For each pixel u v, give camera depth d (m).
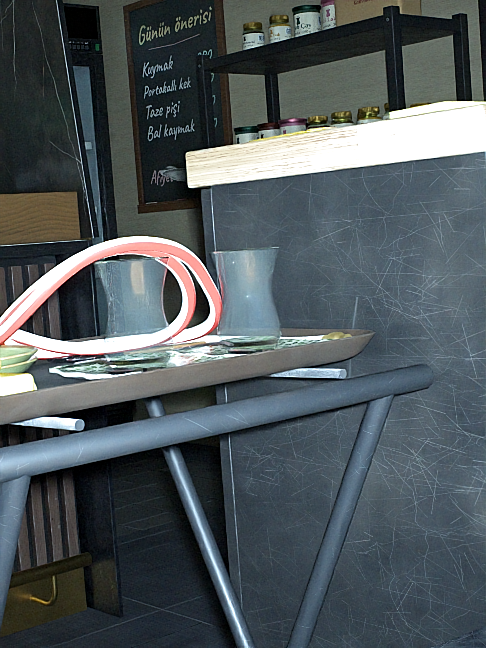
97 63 4.870
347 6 3.562
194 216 4.600
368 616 1.138
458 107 1.041
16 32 2.840
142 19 4.696
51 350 1.105
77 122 2.733
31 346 1.018
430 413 1.052
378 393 0.973
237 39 4.306
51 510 2.825
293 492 1.200
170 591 3.011
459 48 3.520
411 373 1.002
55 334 2.829
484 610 1.030
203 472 4.499
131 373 0.904
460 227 1.005
